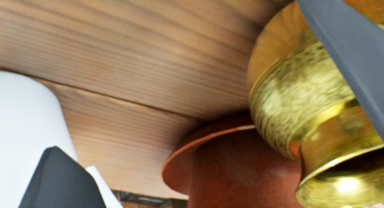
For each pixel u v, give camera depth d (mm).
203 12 262
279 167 350
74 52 277
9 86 270
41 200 80
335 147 209
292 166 356
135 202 2378
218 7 260
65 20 253
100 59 286
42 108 276
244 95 340
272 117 235
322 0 63
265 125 244
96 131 358
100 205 94
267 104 234
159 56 291
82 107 328
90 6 247
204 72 310
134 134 369
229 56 299
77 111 331
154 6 253
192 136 365
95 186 96
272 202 329
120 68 296
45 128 265
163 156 407
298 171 356
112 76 302
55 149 91
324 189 258
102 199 95
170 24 267
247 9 264
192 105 343
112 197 293
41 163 87
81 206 89
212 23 271
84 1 243
